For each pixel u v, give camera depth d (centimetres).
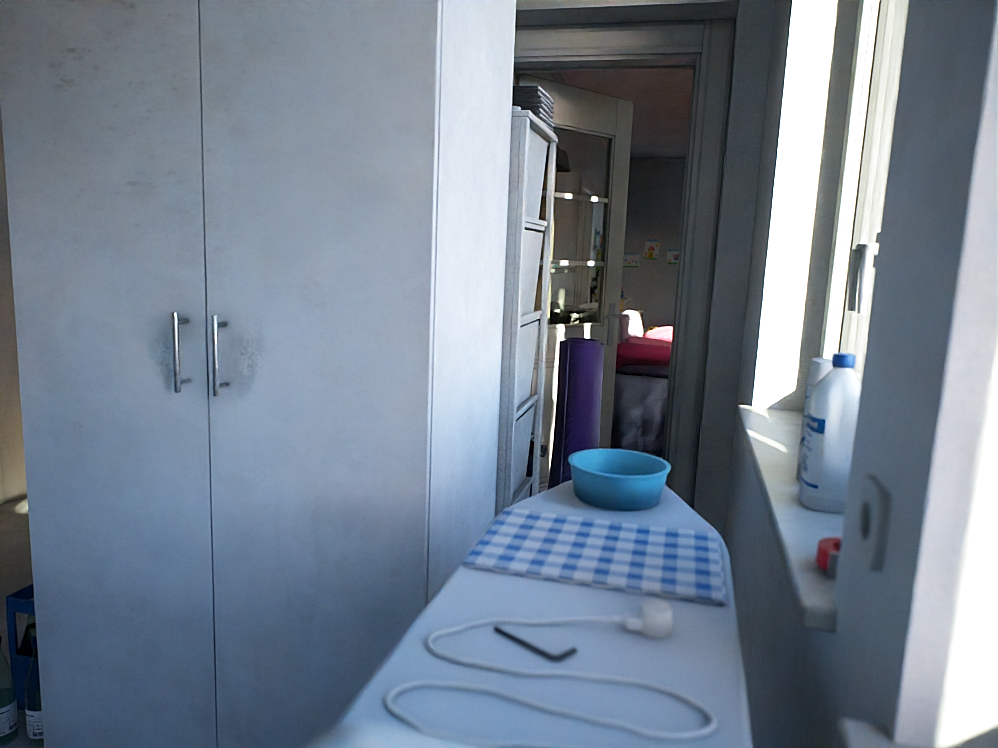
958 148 60.2
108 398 165.5
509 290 199.8
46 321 166.5
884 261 80.2
